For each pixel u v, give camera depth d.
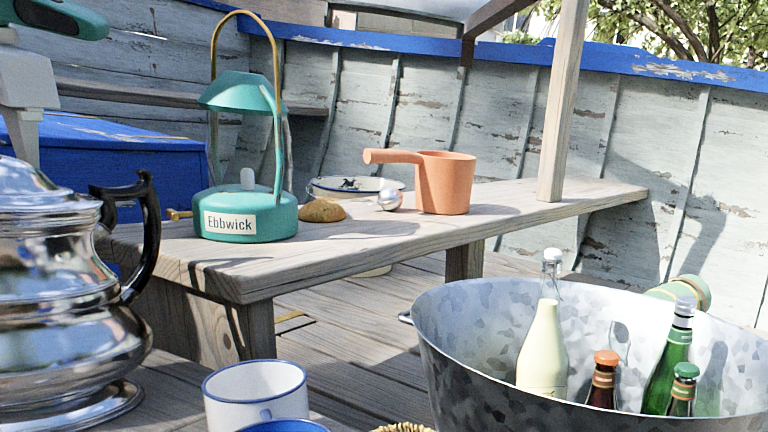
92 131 1.065
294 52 2.051
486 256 1.766
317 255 0.646
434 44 1.881
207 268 0.543
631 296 0.897
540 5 8.318
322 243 0.694
